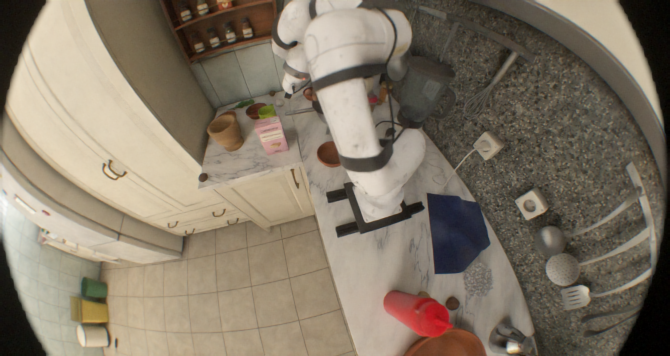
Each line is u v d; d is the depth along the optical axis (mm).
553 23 73
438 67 361
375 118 785
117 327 638
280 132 576
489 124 416
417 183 580
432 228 485
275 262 1218
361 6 148
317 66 159
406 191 563
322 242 1313
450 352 277
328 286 1127
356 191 499
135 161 487
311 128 743
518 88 289
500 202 431
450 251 441
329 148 660
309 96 836
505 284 361
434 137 686
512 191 382
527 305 303
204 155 709
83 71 152
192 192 790
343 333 941
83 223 379
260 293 1082
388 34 159
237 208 859
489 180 463
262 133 553
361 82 157
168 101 476
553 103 209
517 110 313
